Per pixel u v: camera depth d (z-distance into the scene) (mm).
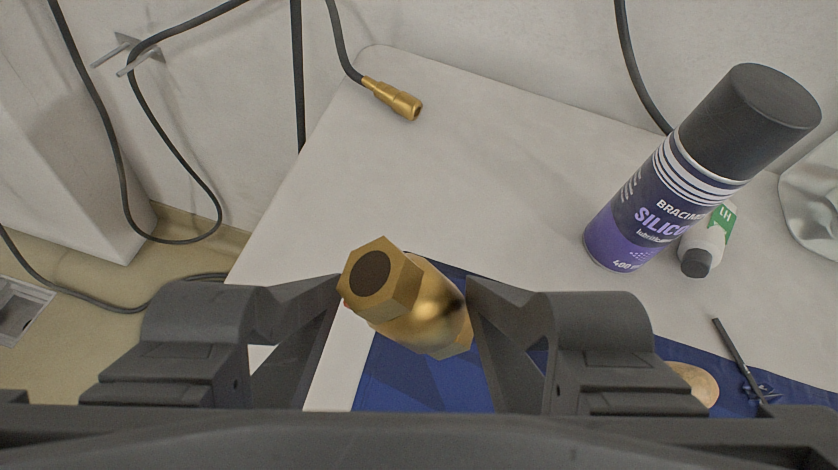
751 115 274
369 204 425
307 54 647
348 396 329
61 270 1103
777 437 64
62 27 576
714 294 440
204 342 84
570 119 545
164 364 76
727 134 290
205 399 71
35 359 989
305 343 132
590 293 91
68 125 824
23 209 1009
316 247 390
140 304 1094
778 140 277
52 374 979
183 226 1202
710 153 304
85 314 1058
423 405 334
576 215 463
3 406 66
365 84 494
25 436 62
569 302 88
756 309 439
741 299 442
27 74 714
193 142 894
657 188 347
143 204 1125
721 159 301
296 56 459
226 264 1189
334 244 395
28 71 714
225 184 989
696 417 69
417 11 551
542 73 573
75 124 839
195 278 1143
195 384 73
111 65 775
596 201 479
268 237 387
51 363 990
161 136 836
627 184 385
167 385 72
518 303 110
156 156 972
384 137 474
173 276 1146
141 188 1096
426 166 463
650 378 76
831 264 491
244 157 890
